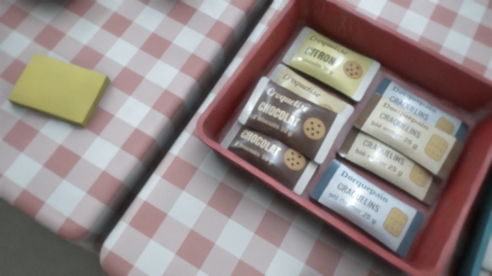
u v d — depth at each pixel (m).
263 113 0.482
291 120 0.475
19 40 0.553
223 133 0.506
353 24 0.521
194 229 0.465
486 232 0.412
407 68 0.525
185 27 0.569
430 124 0.499
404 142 0.478
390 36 0.504
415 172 0.477
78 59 0.545
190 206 0.475
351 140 0.496
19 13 0.570
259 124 0.481
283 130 0.474
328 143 0.477
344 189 0.467
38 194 0.476
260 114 0.482
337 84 0.520
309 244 0.462
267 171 0.475
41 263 1.150
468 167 0.464
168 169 0.491
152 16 0.574
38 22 0.565
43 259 1.154
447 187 0.480
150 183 0.484
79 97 0.502
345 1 0.592
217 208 0.474
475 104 0.507
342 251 0.460
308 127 0.474
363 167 0.495
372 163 0.481
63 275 1.139
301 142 0.472
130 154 0.497
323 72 0.522
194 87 0.541
